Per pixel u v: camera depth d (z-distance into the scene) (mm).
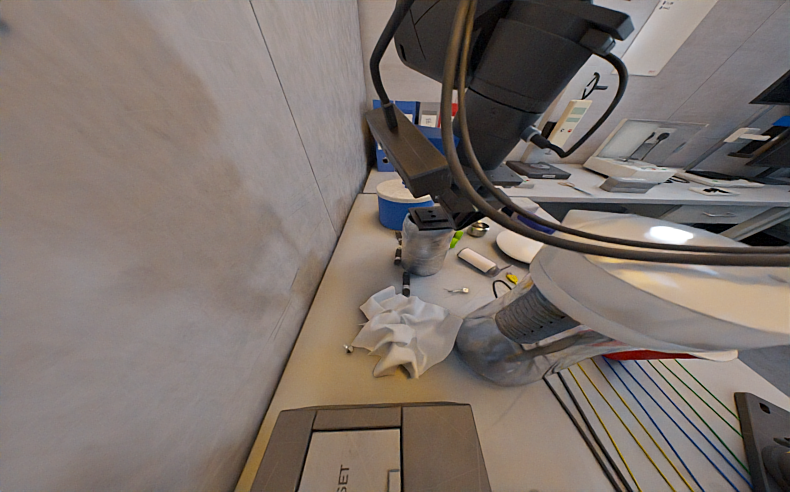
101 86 97
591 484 184
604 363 272
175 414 131
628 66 853
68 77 87
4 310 73
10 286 74
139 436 112
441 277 392
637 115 1012
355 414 158
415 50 141
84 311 92
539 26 100
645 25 757
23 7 76
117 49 102
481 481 132
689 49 817
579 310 99
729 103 979
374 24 739
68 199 87
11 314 75
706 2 715
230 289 173
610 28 94
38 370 80
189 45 137
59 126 85
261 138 211
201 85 146
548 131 878
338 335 289
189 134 138
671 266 78
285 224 258
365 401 228
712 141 1131
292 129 274
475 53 131
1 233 73
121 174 104
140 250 112
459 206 178
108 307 100
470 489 129
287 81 260
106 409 99
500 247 440
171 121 127
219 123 161
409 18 129
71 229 88
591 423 220
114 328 102
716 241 93
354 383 242
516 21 104
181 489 135
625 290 79
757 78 902
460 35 95
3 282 73
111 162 100
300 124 296
